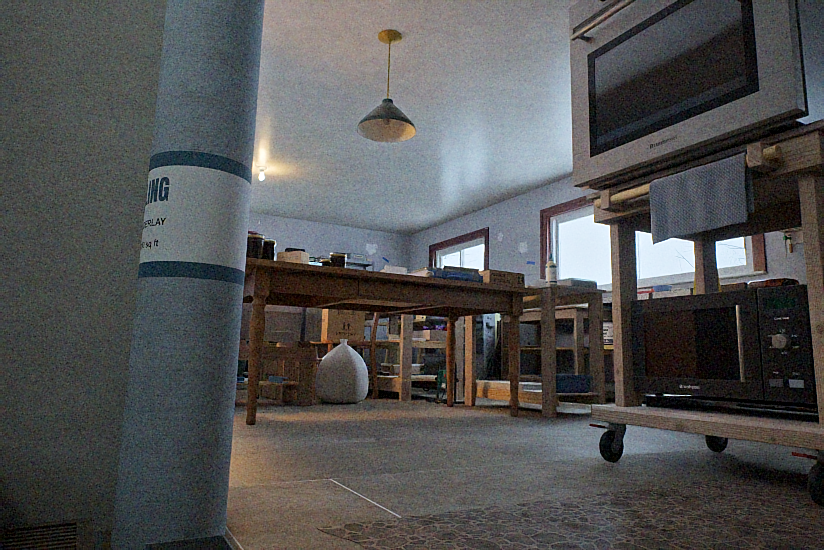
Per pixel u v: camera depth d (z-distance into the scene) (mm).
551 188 6668
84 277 1036
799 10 1434
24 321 983
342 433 2393
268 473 1534
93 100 1080
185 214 959
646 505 1285
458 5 3387
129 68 1119
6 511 939
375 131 3769
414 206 7833
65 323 1013
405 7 3419
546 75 4181
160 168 982
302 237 8721
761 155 1460
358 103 4721
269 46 3889
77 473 993
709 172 1585
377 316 4620
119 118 1099
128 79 1116
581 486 1475
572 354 6110
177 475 899
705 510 1254
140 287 964
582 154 1987
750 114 1470
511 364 3393
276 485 1393
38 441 972
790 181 1809
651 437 2535
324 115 4972
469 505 1249
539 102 4616
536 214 6857
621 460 1897
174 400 912
